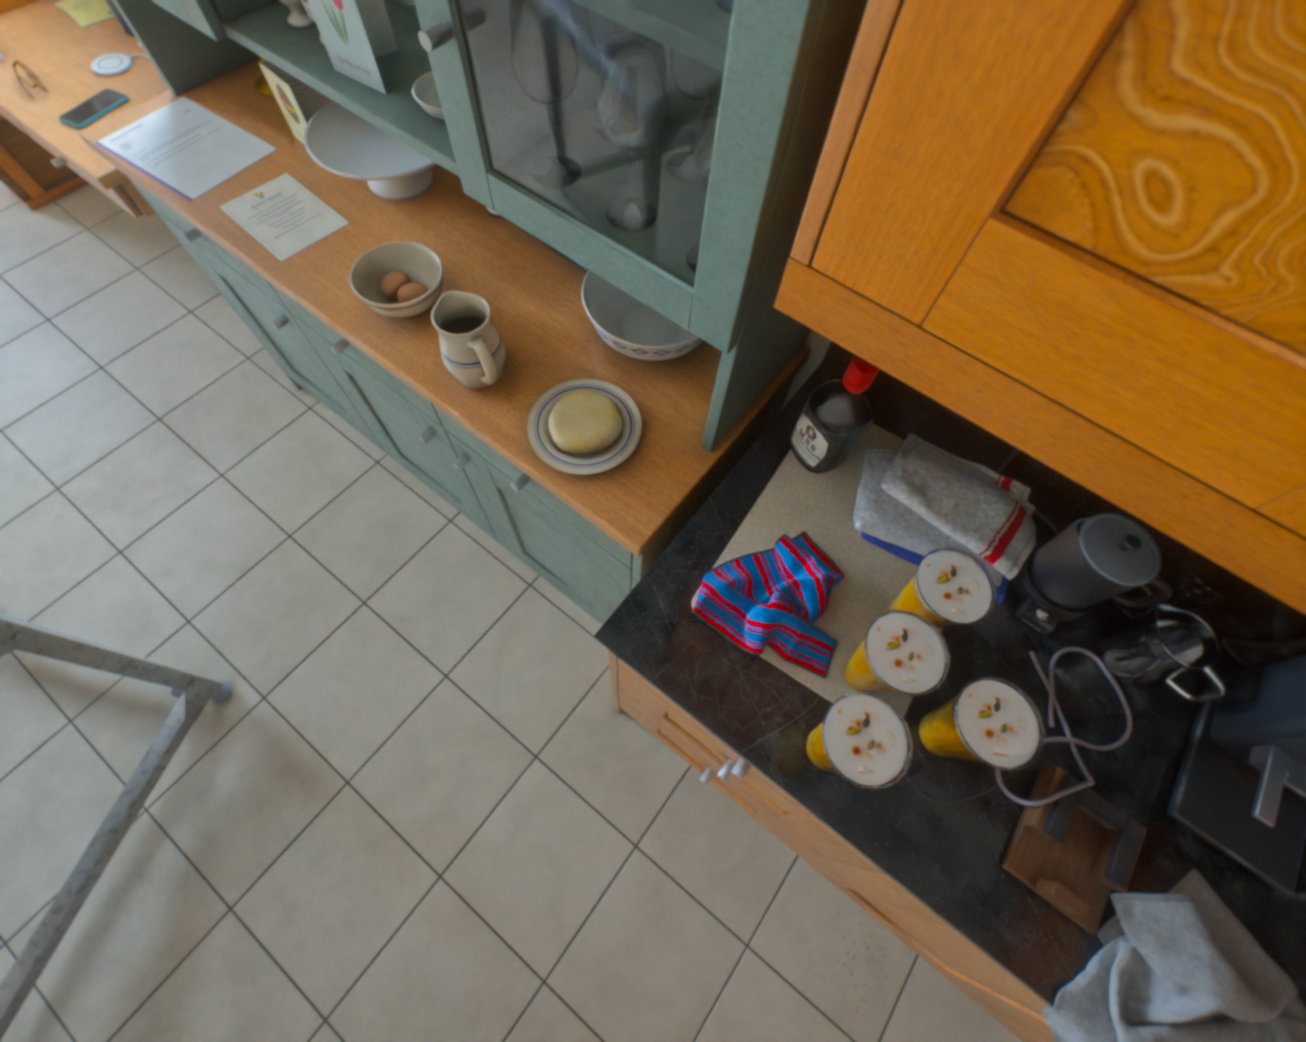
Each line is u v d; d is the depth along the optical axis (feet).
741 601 2.764
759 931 4.702
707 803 5.094
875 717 2.191
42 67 5.229
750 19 1.458
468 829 4.914
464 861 4.812
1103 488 1.698
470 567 5.938
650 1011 4.444
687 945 4.638
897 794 2.493
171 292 7.342
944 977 4.631
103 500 6.059
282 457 6.388
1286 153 1.030
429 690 5.392
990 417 1.766
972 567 2.471
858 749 2.138
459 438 3.883
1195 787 2.506
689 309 2.375
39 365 6.758
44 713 5.142
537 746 5.227
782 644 2.699
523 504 4.072
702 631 2.764
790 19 1.403
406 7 3.337
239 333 7.110
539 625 5.712
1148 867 2.419
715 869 4.878
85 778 4.938
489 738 5.236
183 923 4.536
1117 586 2.486
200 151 4.122
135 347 6.940
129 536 5.901
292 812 4.904
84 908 4.546
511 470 3.653
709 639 2.749
